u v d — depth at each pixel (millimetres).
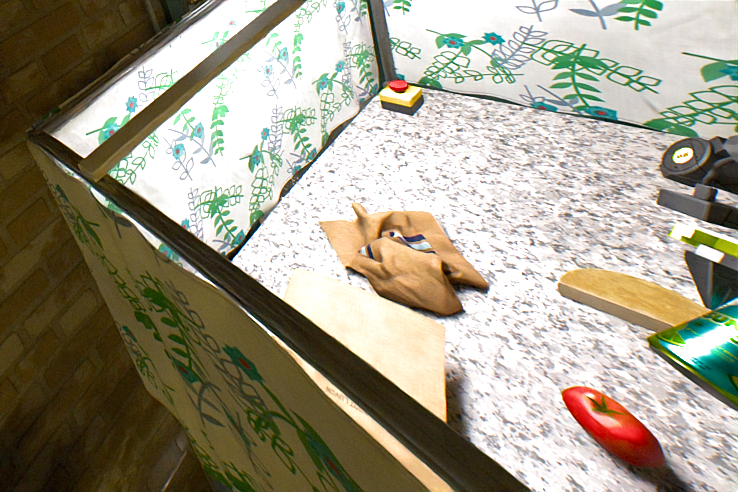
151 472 1254
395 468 287
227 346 430
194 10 922
